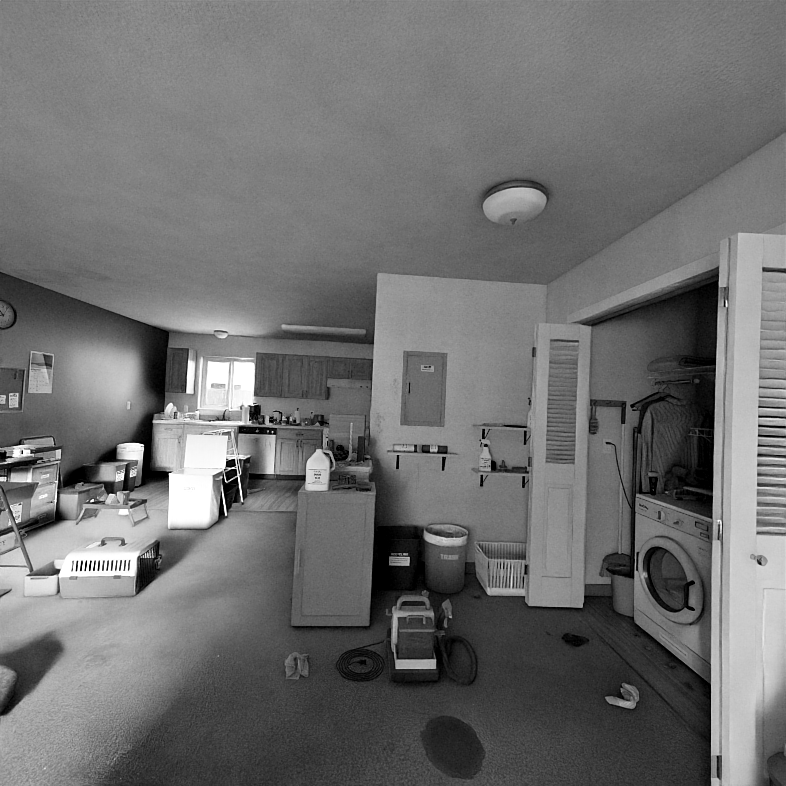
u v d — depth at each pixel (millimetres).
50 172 1991
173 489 3958
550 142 1577
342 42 1186
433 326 3263
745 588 1279
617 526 2987
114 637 2203
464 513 3249
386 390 3219
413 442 3227
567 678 2033
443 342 3266
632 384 3022
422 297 3261
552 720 1758
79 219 2517
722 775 1286
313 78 1321
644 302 2240
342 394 7159
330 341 7136
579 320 2803
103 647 2117
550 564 2730
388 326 3232
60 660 2009
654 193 1910
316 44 1197
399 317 3241
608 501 2986
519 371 3314
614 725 1752
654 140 1546
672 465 2792
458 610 2637
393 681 1926
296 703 1780
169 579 2897
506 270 3041
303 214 2279
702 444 2791
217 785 1404
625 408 2960
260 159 1778
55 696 1779
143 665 1989
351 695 1841
